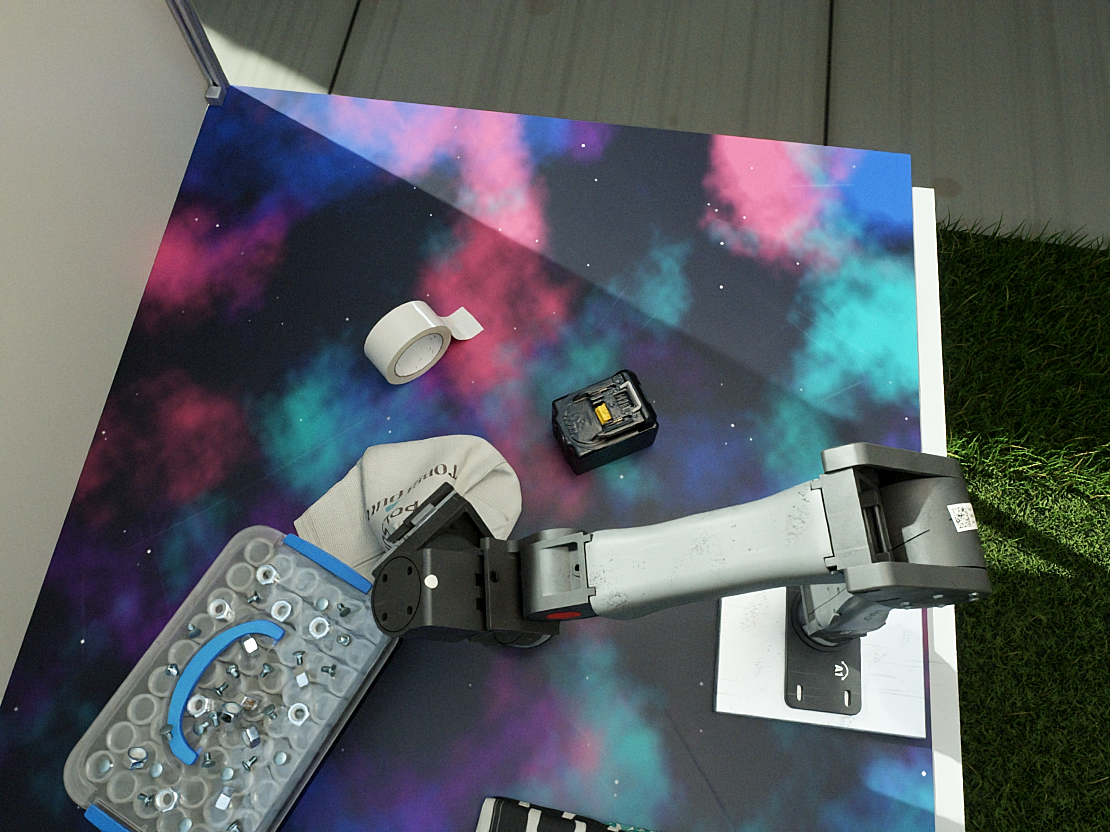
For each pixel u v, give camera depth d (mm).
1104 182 2030
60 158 876
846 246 1096
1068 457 1758
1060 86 2137
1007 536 1710
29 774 858
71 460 954
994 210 1998
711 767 865
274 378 1021
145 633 910
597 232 1101
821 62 2160
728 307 1061
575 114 2094
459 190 1123
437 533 723
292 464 981
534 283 1072
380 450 960
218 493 968
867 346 1043
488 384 1020
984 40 2191
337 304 1059
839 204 1119
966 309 1835
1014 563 1654
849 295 1069
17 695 886
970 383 1834
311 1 2224
